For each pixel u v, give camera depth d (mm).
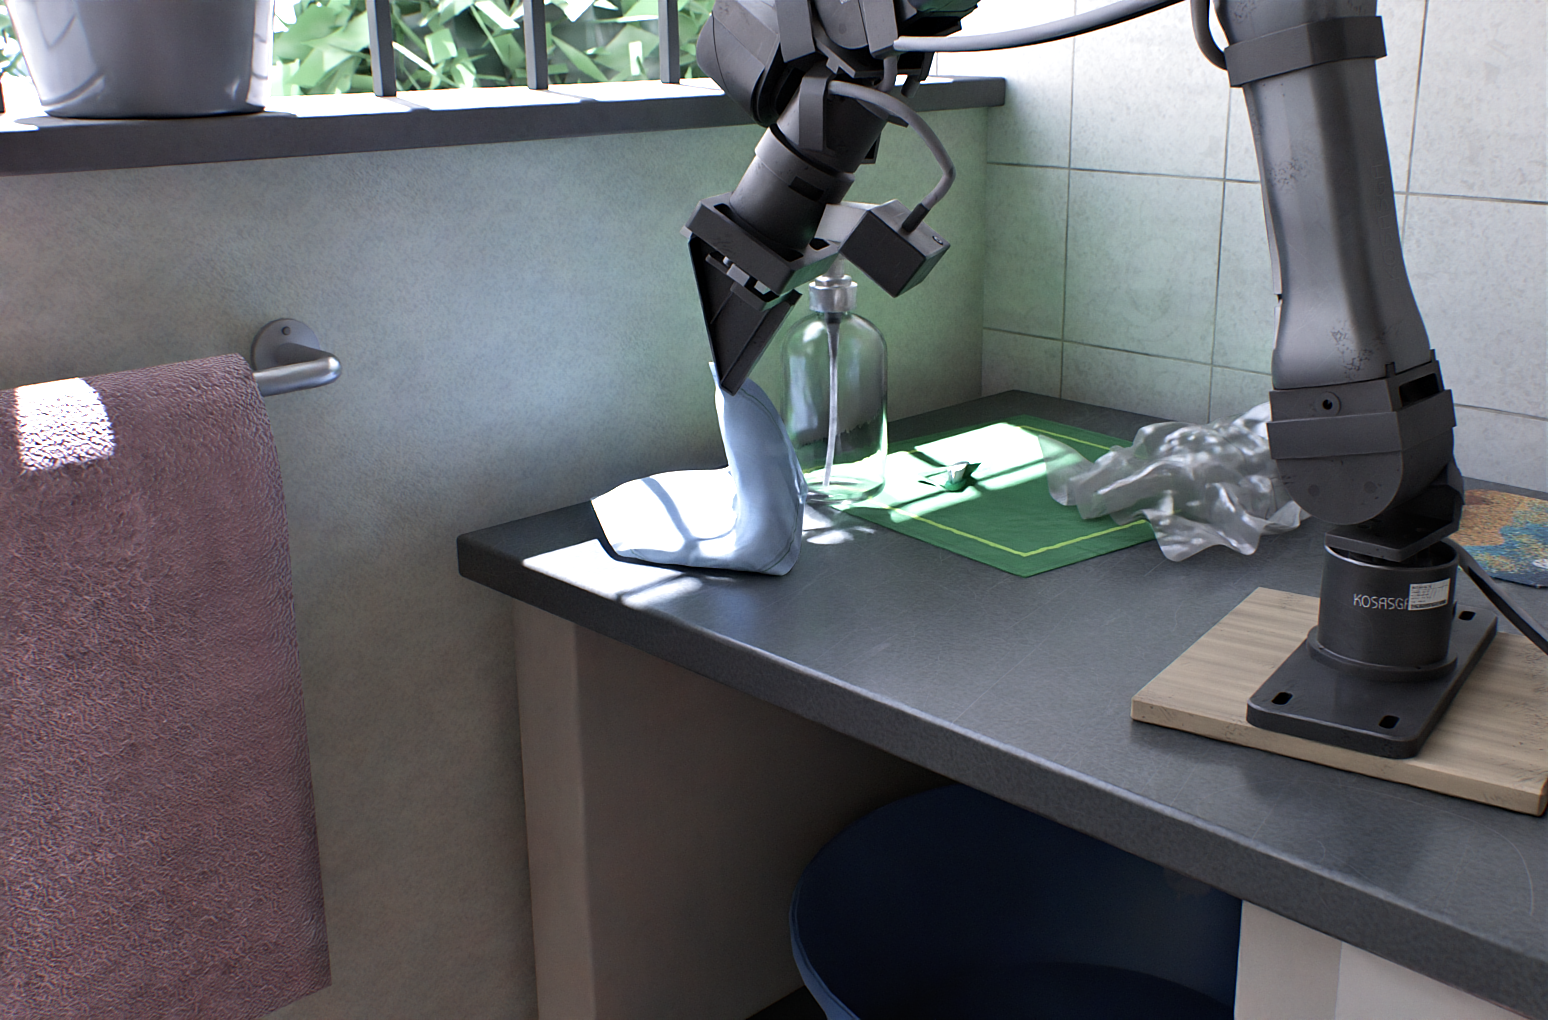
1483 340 1161
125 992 898
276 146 951
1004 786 763
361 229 1022
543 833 1147
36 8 884
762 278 960
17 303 886
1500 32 1109
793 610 930
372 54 1136
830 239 981
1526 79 1104
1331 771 731
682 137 1190
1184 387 1346
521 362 1129
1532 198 1117
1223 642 845
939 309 1436
